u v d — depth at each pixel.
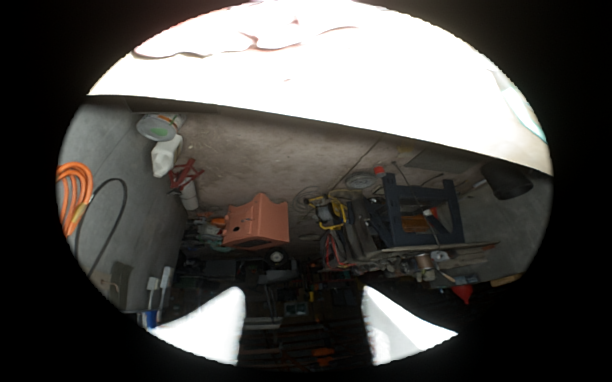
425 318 8.456
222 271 3.589
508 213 1.711
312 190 1.877
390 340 0.052
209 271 3.570
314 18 0.064
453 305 9.718
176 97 0.134
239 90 0.134
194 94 0.134
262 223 1.670
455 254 1.331
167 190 1.477
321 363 3.040
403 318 0.052
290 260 4.076
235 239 1.712
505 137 0.193
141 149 0.987
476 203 2.038
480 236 1.934
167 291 1.594
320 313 8.125
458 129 0.181
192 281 3.524
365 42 0.094
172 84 0.124
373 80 0.133
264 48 0.106
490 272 1.741
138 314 1.035
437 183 1.916
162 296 1.400
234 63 0.116
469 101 0.150
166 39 0.075
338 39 0.102
